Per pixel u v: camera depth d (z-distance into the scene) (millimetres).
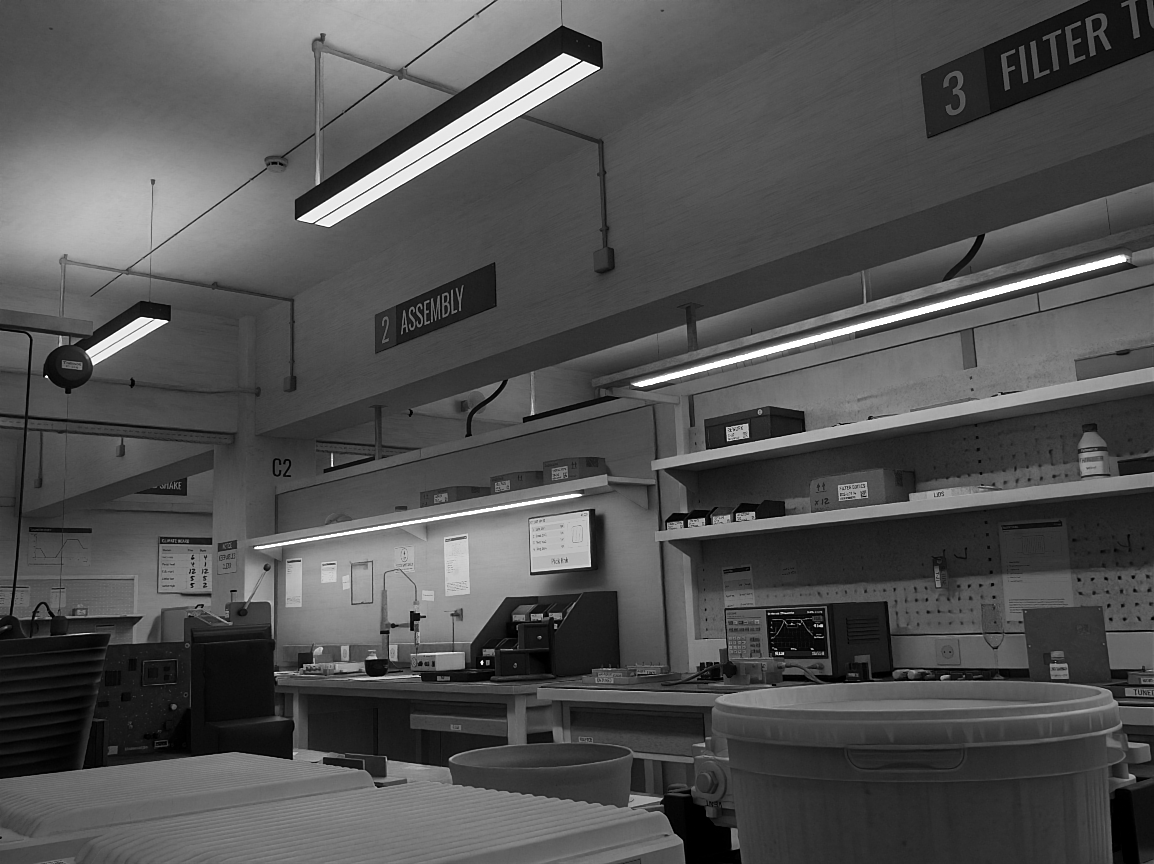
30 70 4031
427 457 5855
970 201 3492
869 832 466
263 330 7176
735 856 810
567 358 5378
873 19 3761
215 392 7066
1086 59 3182
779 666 3227
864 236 3781
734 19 3879
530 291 5073
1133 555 3069
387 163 3337
